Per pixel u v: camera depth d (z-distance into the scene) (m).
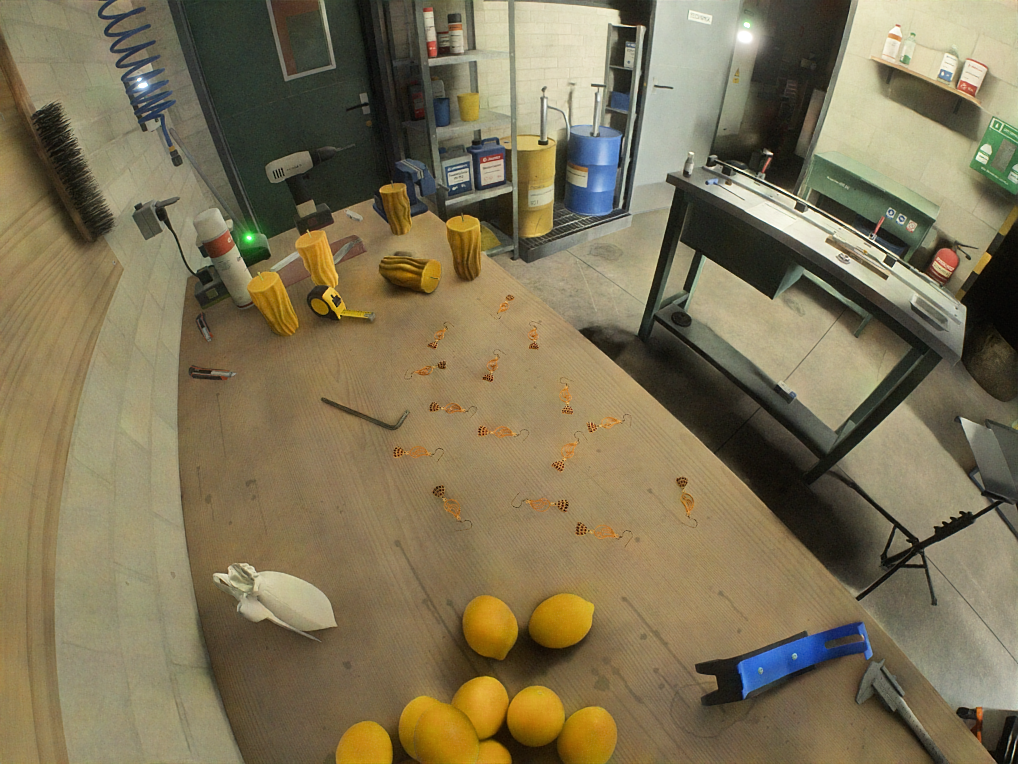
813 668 0.301
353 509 0.483
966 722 0.566
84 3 0.384
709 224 1.351
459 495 0.497
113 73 0.578
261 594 0.330
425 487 0.505
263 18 1.172
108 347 0.426
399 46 1.528
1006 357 1.410
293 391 0.619
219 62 1.194
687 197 1.330
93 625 0.201
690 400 1.692
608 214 2.732
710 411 1.647
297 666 0.344
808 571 0.394
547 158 2.091
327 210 1.003
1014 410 1.479
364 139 1.907
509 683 0.345
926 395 1.632
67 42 0.341
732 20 1.868
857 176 1.524
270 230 1.923
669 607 0.390
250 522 0.462
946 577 0.973
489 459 0.532
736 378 1.537
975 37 0.756
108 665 0.191
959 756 0.172
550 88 2.150
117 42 0.459
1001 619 0.762
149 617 0.282
